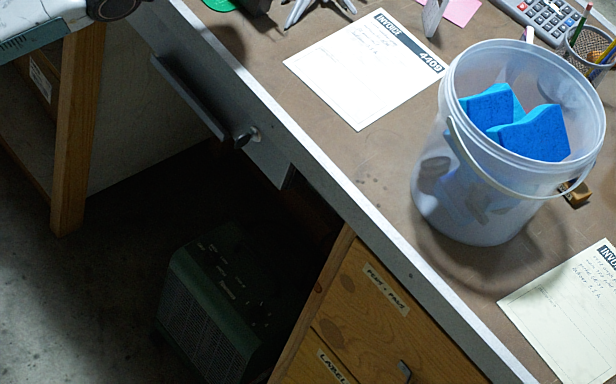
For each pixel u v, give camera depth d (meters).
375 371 1.402
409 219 1.256
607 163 1.405
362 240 1.300
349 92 1.361
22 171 2.280
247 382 1.948
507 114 1.162
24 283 2.118
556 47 1.523
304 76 1.358
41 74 2.207
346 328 1.412
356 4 1.477
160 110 2.113
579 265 1.276
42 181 2.162
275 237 2.349
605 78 1.516
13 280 2.116
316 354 1.509
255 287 1.880
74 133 1.929
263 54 1.367
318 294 1.463
